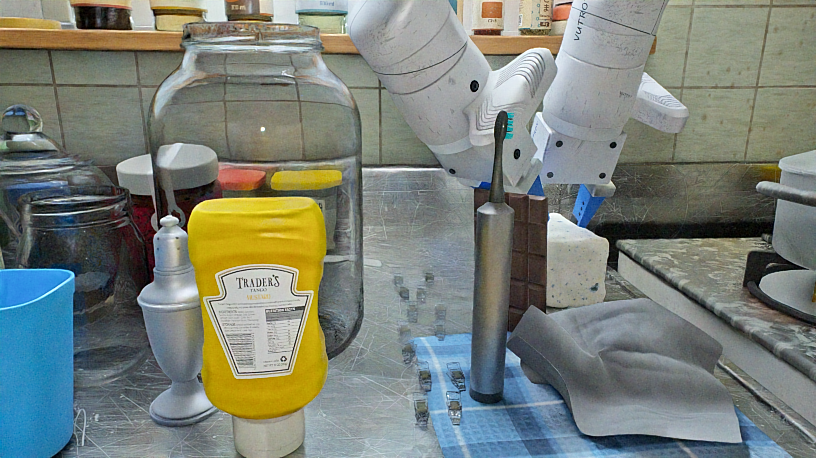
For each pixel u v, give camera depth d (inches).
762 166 32.01
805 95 31.47
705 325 22.73
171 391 15.07
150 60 28.91
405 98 16.54
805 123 31.86
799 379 17.98
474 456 13.36
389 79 16.15
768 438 14.18
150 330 14.19
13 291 13.90
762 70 30.98
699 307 23.11
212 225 11.79
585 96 19.16
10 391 12.19
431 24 15.08
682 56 30.52
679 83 30.87
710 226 32.72
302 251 12.19
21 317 11.83
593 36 18.26
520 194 18.27
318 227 12.33
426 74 15.76
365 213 30.54
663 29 30.11
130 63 28.89
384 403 15.56
